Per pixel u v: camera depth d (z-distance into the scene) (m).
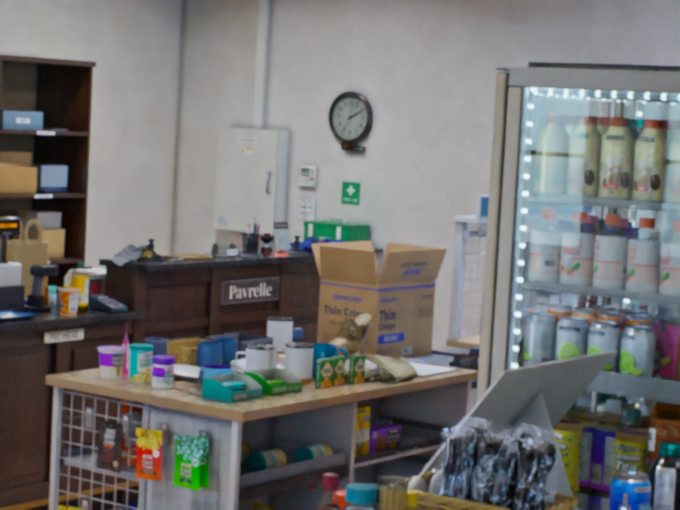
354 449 5.373
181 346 5.671
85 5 9.973
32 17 9.645
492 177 3.374
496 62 9.357
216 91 10.529
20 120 9.127
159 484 5.025
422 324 6.430
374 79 9.835
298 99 10.160
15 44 9.560
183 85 10.684
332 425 5.384
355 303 6.226
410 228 9.725
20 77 9.600
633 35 8.872
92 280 7.391
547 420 3.026
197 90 10.618
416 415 5.933
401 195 9.753
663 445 2.873
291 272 8.157
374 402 5.990
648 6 8.816
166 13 10.540
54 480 5.247
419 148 9.670
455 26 9.503
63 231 9.516
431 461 2.922
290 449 5.464
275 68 10.254
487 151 9.410
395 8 9.733
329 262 6.270
